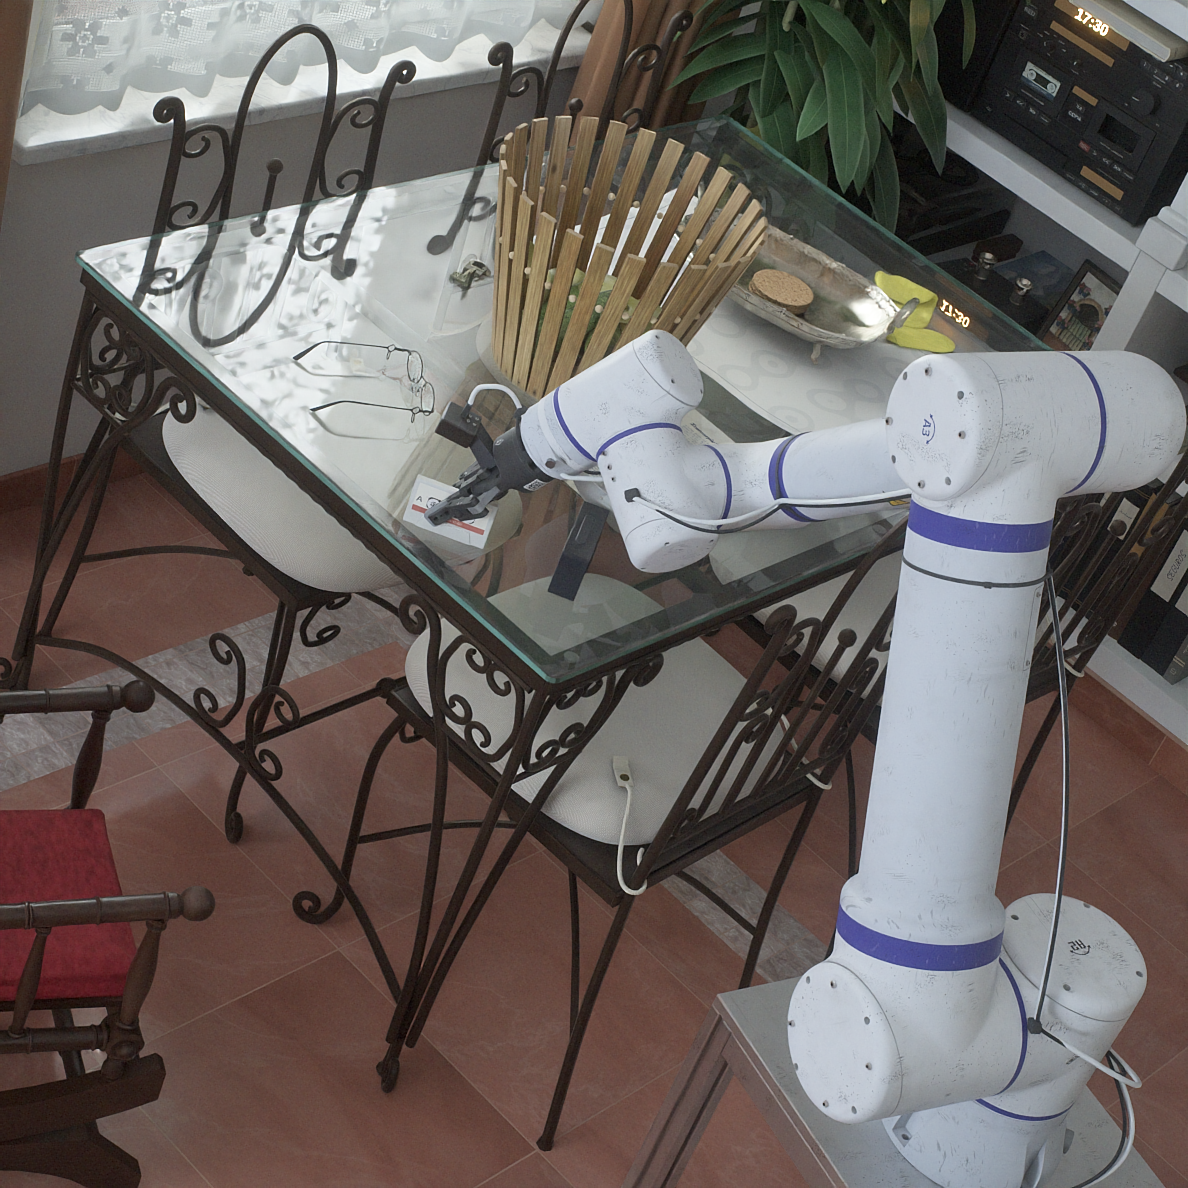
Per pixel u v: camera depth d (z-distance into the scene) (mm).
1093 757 4365
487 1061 3405
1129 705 4389
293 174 3991
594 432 2826
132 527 4065
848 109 4067
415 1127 3279
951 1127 2604
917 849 2382
